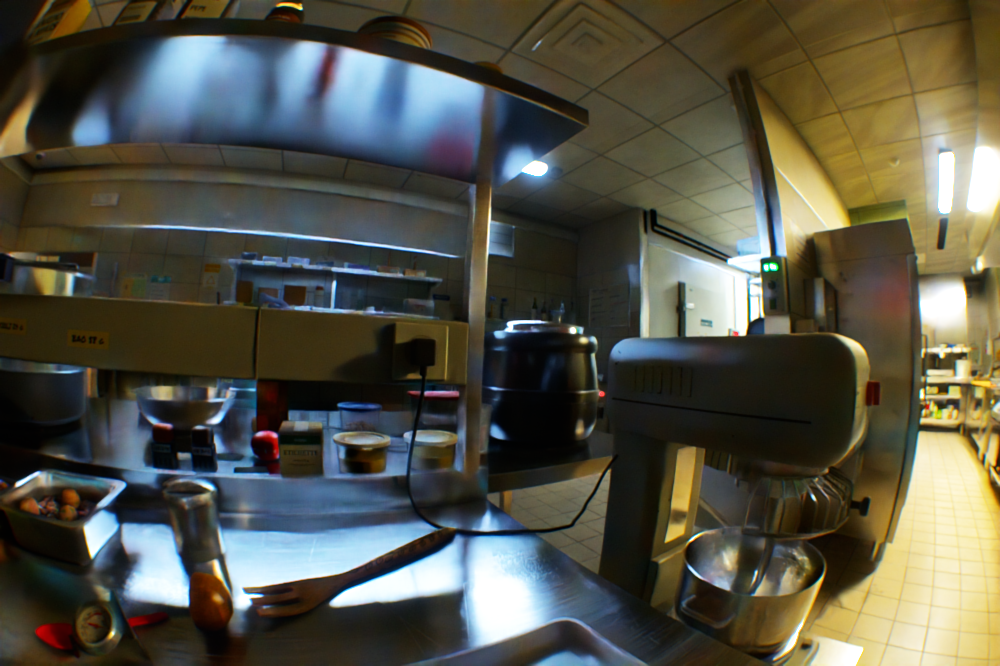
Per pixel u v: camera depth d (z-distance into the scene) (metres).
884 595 0.848
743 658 0.202
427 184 3.477
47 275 0.376
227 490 0.435
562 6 1.296
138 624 0.152
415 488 0.582
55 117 0.197
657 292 3.839
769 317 1.503
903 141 1.408
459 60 0.358
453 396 1.225
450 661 0.221
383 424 1.114
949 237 2.314
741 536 0.557
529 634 0.260
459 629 0.284
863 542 1.373
